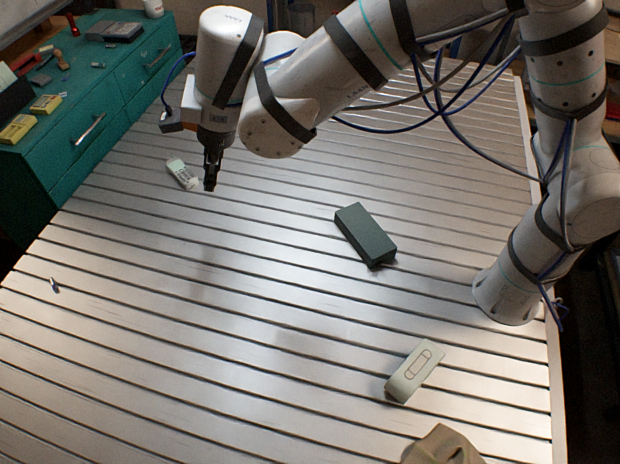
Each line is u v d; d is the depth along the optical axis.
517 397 0.757
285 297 0.907
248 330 0.856
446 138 1.265
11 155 1.047
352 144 1.245
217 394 0.770
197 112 0.659
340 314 0.879
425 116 1.340
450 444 0.670
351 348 0.829
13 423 0.722
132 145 1.252
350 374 0.795
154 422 0.745
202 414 0.745
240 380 0.788
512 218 1.052
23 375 0.784
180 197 1.105
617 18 2.040
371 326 0.873
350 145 1.248
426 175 1.156
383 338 0.843
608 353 1.569
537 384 0.773
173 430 0.737
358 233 0.968
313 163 1.189
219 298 0.905
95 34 1.411
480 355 0.815
